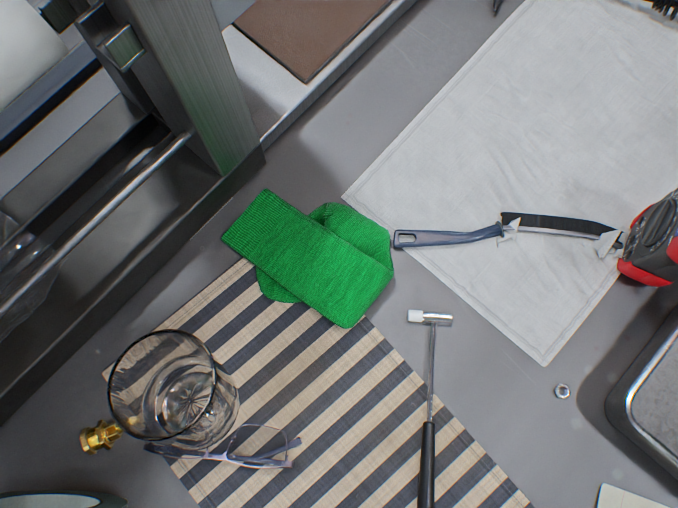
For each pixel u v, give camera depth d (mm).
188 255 559
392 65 611
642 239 500
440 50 615
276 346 532
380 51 616
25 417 520
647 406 514
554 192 571
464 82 604
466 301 543
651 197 568
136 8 313
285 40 577
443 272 550
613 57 610
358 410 516
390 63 612
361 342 532
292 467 493
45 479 506
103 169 571
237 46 585
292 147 587
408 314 533
